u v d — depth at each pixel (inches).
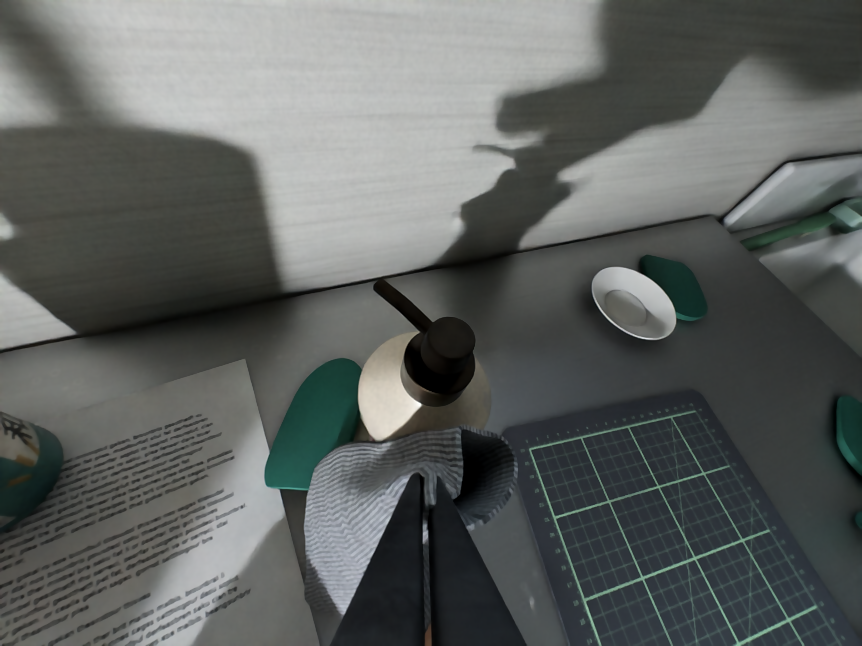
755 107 14.37
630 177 15.21
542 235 16.47
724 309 17.02
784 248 23.68
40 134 6.77
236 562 8.76
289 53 7.16
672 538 10.82
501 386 12.69
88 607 7.89
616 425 12.54
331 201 10.53
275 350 11.92
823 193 23.62
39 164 7.15
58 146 7.03
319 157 9.24
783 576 10.80
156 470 9.49
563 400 12.83
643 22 9.46
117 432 9.80
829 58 13.54
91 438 9.62
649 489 11.51
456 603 3.13
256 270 11.70
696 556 10.66
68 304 10.12
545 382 13.10
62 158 7.21
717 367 14.97
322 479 7.46
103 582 8.15
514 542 10.10
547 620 9.27
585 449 11.86
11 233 8.02
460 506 5.87
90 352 10.84
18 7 5.43
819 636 10.09
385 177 10.53
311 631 8.33
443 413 6.26
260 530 9.19
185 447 9.89
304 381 11.24
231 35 6.61
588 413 12.60
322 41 7.20
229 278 11.55
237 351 11.67
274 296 13.09
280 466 9.51
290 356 11.90
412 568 3.42
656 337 14.29
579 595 9.60
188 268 10.62
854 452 13.36
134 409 10.18
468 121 9.99
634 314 15.45
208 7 6.19
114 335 11.24
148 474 9.41
